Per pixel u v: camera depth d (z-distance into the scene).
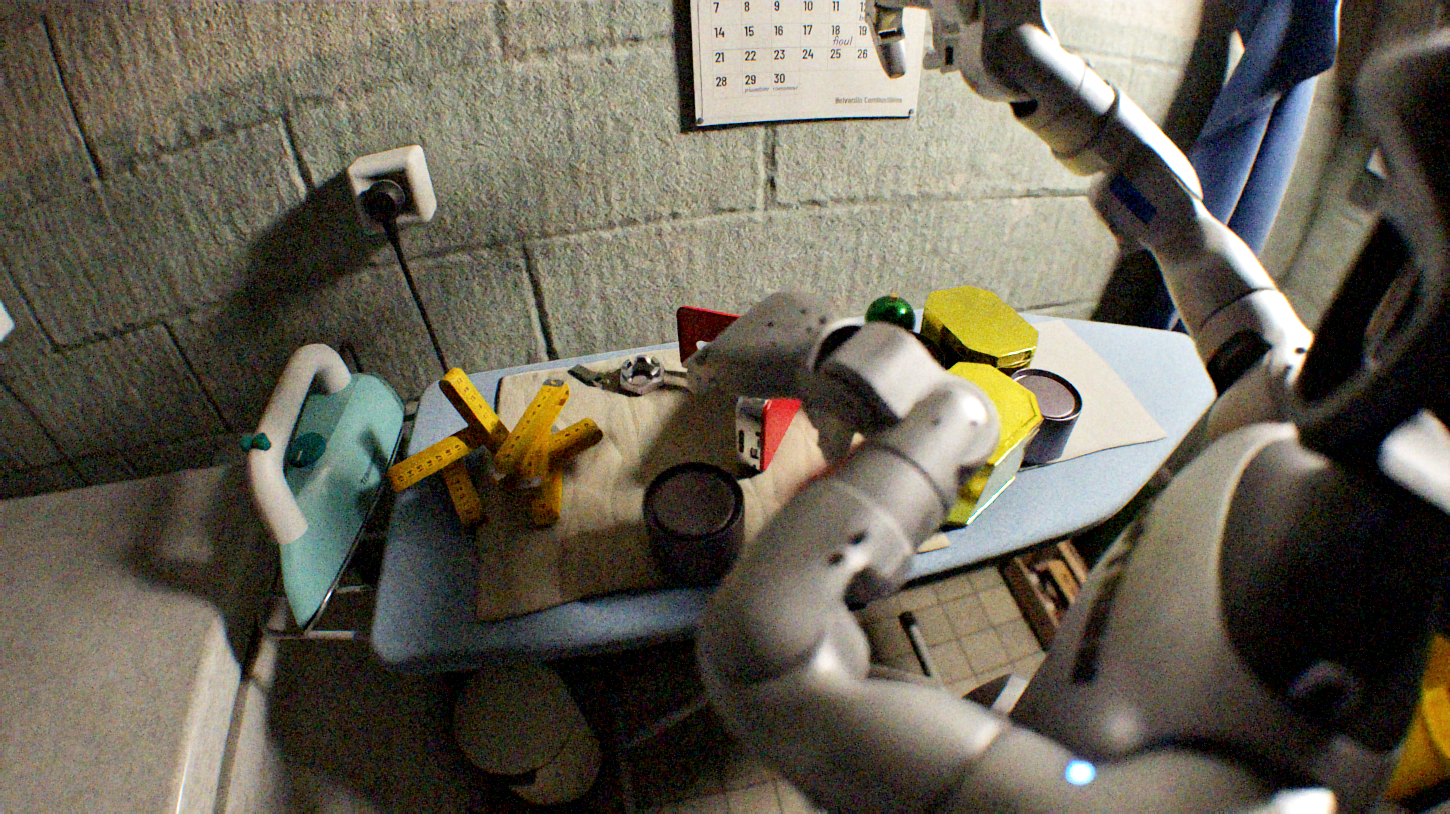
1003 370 0.544
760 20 0.536
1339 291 0.151
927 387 0.306
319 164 0.527
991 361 0.535
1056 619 1.265
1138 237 0.348
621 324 0.738
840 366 0.312
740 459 0.531
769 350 0.365
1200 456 0.256
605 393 0.626
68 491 0.540
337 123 0.507
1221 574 0.171
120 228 0.484
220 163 0.489
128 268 0.514
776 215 0.689
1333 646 0.127
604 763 1.081
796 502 0.287
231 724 0.412
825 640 0.231
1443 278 0.079
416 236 0.607
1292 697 0.125
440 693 0.916
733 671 0.234
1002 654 1.241
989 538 0.474
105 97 0.393
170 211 0.497
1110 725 0.169
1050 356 0.660
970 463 0.286
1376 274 0.140
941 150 0.672
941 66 0.407
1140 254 0.856
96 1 0.333
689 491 0.448
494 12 0.484
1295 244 0.926
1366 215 0.752
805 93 0.595
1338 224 0.820
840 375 0.313
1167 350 0.670
